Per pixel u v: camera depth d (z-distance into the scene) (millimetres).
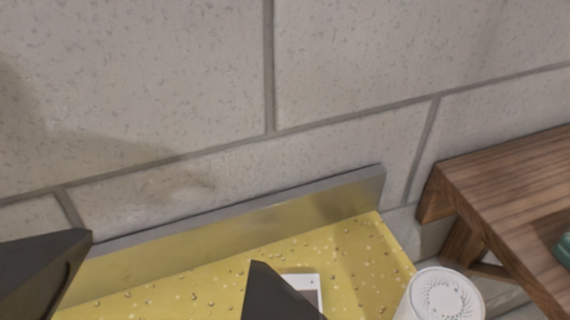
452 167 560
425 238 731
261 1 320
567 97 585
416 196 615
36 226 387
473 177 547
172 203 433
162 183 409
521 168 561
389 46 397
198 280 480
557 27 472
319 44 365
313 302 446
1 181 341
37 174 349
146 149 373
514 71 498
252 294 93
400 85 440
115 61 308
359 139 477
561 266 456
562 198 525
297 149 449
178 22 306
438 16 395
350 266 497
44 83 300
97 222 412
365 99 434
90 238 109
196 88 350
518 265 466
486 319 1328
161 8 295
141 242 427
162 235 433
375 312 457
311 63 376
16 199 363
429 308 341
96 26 286
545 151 585
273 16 336
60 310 450
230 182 445
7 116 306
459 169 557
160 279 480
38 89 301
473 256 705
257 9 322
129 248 423
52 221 390
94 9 279
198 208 454
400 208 628
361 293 473
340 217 535
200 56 331
